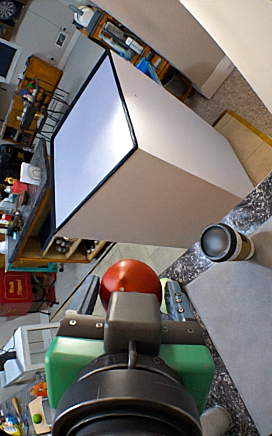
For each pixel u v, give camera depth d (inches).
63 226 34.57
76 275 109.47
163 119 33.00
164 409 2.55
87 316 4.78
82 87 38.78
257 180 51.60
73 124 40.02
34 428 40.44
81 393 2.72
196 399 3.67
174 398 2.70
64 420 2.58
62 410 2.63
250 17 9.60
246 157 54.61
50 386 3.59
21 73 196.18
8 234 72.16
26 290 112.51
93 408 2.69
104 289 6.83
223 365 15.87
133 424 2.46
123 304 4.18
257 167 52.08
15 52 182.14
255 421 12.86
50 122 197.22
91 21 46.84
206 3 11.51
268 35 9.98
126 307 4.09
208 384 3.63
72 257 91.61
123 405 2.68
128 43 53.87
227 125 60.22
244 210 17.08
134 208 34.46
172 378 3.25
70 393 2.85
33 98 139.49
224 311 16.68
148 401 2.53
